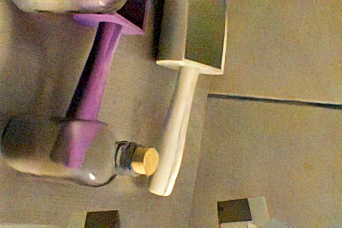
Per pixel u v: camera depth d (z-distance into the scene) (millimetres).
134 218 630
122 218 615
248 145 754
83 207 572
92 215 239
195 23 657
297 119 732
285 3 754
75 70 550
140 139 627
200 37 656
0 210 498
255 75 761
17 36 497
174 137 623
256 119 754
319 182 712
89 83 526
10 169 503
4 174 498
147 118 633
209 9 656
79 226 233
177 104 624
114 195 604
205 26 656
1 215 499
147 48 624
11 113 499
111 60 536
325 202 706
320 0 736
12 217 508
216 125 775
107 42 529
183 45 604
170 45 610
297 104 735
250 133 755
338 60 719
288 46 747
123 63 599
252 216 229
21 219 515
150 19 624
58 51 533
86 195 574
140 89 621
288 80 742
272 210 732
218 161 768
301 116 730
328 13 730
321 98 723
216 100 779
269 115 747
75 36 547
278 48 752
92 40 564
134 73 612
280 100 746
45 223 537
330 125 714
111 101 590
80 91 526
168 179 625
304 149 724
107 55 530
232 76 773
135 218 631
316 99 725
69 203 558
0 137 492
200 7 658
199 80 698
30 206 522
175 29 608
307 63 734
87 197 575
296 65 740
